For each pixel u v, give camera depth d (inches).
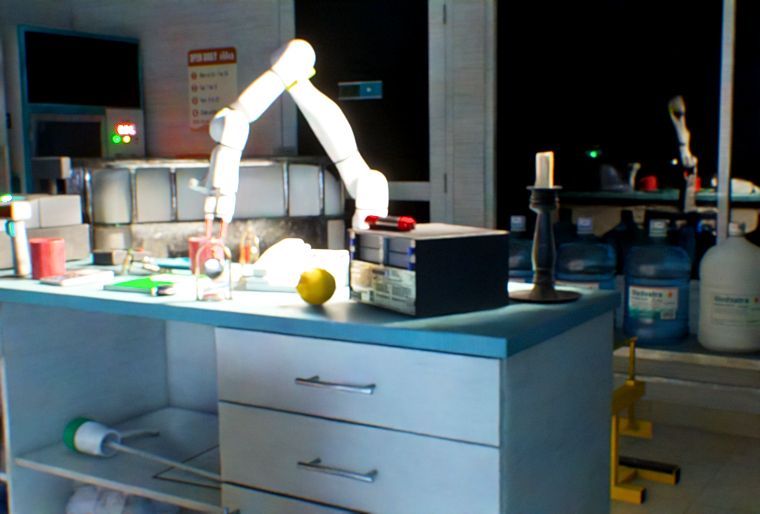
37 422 94.89
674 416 163.42
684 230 161.38
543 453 69.95
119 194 135.15
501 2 174.13
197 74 210.95
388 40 185.15
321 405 70.99
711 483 135.59
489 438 63.88
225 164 95.80
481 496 64.69
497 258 73.23
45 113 193.09
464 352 64.08
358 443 69.60
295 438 72.64
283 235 143.29
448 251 70.68
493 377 63.22
